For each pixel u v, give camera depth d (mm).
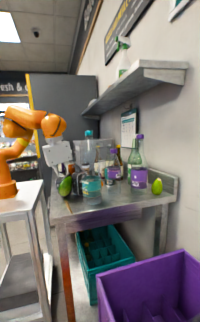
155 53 656
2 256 1329
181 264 552
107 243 1089
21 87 3339
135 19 741
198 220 538
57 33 2190
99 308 494
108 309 375
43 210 1050
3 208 631
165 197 599
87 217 532
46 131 537
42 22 1964
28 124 563
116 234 970
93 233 1130
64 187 641
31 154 3227
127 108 900
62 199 645
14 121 606
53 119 525
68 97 1402
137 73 509
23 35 2182
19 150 802
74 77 1376
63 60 2966
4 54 2621
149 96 727
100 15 1214
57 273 1124
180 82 514
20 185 940
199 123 494
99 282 445
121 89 680
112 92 719
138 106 828
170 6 541
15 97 3376
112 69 1103
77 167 1297
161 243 678
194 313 523
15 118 588
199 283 489
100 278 467
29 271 909
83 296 811
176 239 655
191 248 581
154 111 704
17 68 3159
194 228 558
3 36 2165
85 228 617
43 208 1053
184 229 605
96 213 537
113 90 687
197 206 535
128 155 1005
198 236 545
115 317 524
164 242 681
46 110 1381
